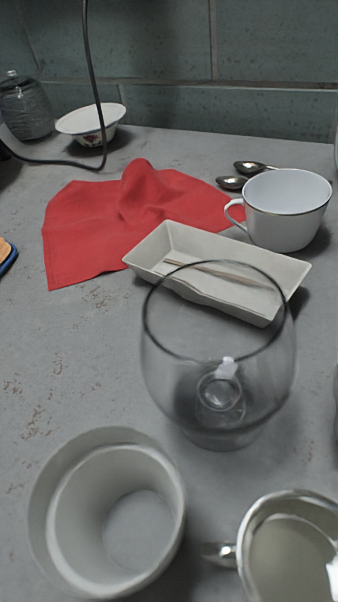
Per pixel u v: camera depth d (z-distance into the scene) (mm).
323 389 300
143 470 245
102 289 420
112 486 256
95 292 419
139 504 263
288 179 423
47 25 687
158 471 231
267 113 599
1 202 595
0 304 430
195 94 638
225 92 609
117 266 440
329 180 491
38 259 477
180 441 290
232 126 646
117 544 249
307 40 503
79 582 183
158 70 640
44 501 206
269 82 566
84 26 486
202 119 666
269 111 595
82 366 353
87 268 447
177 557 239
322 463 263
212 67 593
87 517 240
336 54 498
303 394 300
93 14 627
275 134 618
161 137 668
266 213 370
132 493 269
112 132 657
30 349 377
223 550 197
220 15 533
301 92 552
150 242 419
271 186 431
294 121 587
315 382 305
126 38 628
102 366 349
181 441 290
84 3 478
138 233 477
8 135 793
